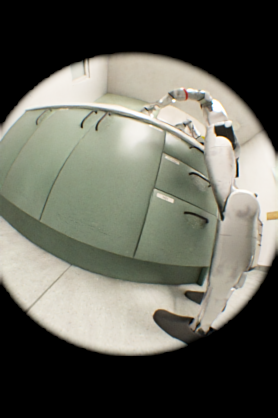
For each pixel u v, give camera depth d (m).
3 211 0.278
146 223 0.359
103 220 0.334
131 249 0.333
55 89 0.437
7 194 0.256
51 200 0.308
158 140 0.444
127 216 0.351
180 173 0.429
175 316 0.145
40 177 0.310
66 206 0.317
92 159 0.364
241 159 1.261
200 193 0.434
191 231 0.389
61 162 0.338
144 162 0.402
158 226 0.365
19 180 0.283
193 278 0.413
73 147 0.358
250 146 0.974
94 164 0.362
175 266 0.409
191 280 0.409
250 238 0.095
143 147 0.417
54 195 0.313
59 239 0.341
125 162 0.386
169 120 0.885
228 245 0.127
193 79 0.629
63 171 0.334
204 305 0.109
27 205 0.280
